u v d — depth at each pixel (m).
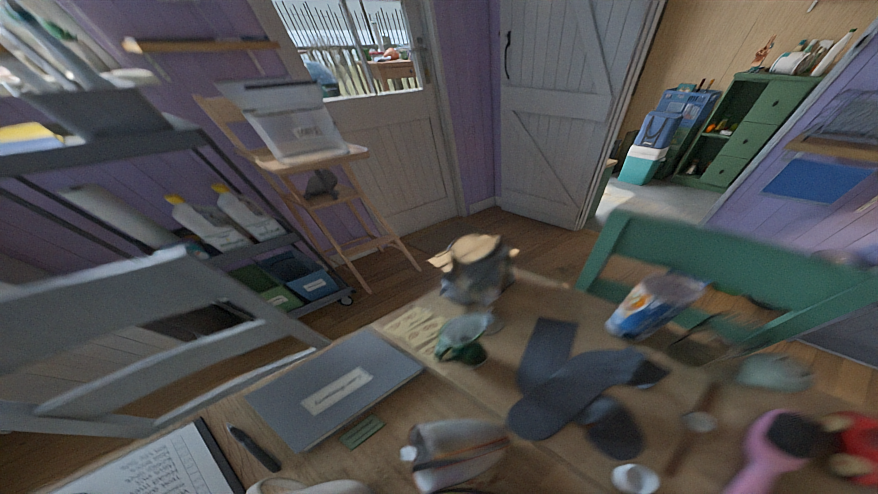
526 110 1.490
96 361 1.020
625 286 0.445
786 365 0.293
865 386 1.138
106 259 1.034
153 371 0.352
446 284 0.402
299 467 0.275
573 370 0.350
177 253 0.283
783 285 0.312
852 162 1.006
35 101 0.529
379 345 0.359
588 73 1.225
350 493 0.218
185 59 0.845
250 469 0.274
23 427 0.298
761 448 0.274
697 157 2.572
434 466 0.176
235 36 0.875
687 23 2.001
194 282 0.309
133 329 1.026
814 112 0.968
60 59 0.591
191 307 0.330
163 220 1.061
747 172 1.194
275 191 1.233
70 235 0.938
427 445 0.251
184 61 0.846
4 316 0.245
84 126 0.582
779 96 1.837
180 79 0.865
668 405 0.322
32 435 1.003
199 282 0.307
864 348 1.158
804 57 1.678
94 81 0.570
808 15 1.704
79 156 0.586
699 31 1.998
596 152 1.475
